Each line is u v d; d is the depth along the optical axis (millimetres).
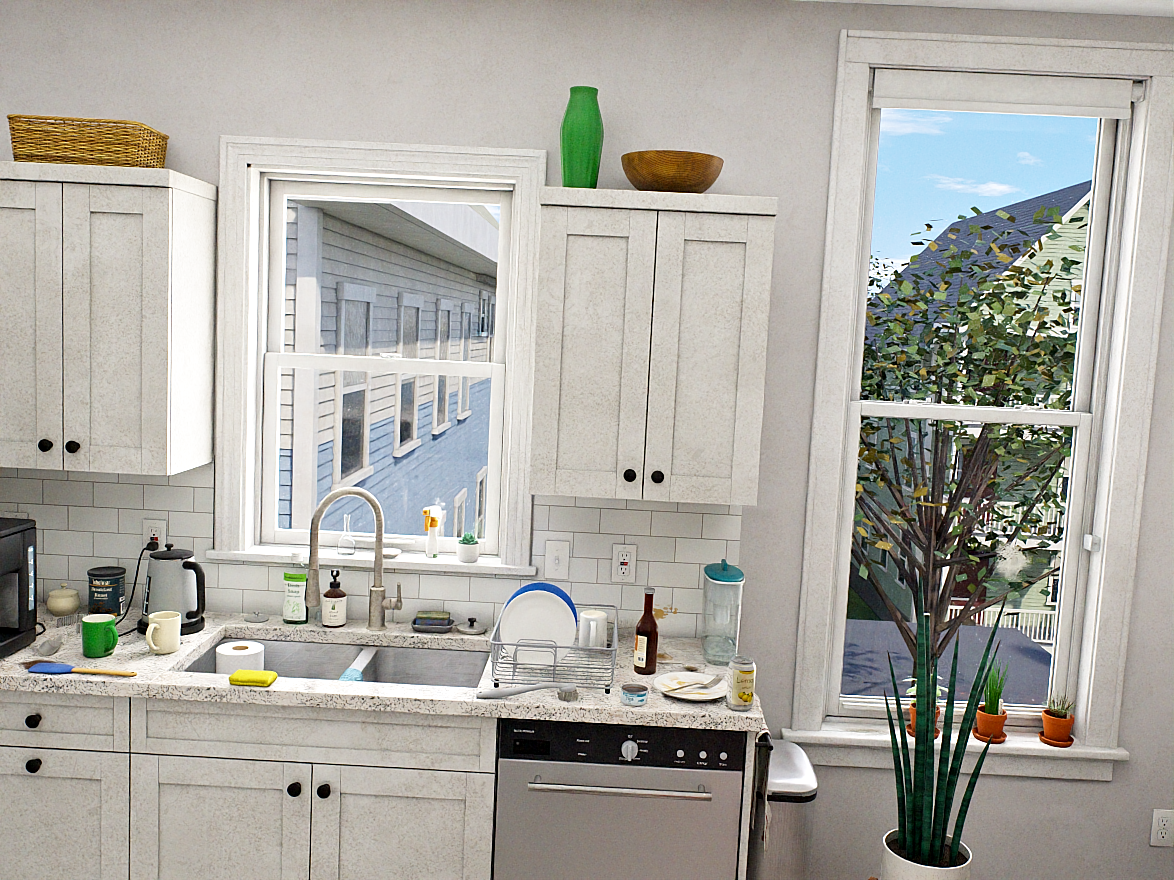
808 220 3064
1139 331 3060
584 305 2782
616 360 2795
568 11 3020
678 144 3050
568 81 3039
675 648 3069
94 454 2843
